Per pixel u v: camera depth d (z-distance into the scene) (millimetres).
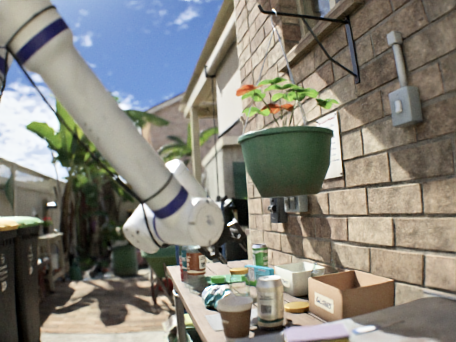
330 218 1258
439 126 737
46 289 4621
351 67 1087
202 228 760
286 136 862
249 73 2102
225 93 3108
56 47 580
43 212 5670
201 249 1049
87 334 2900
